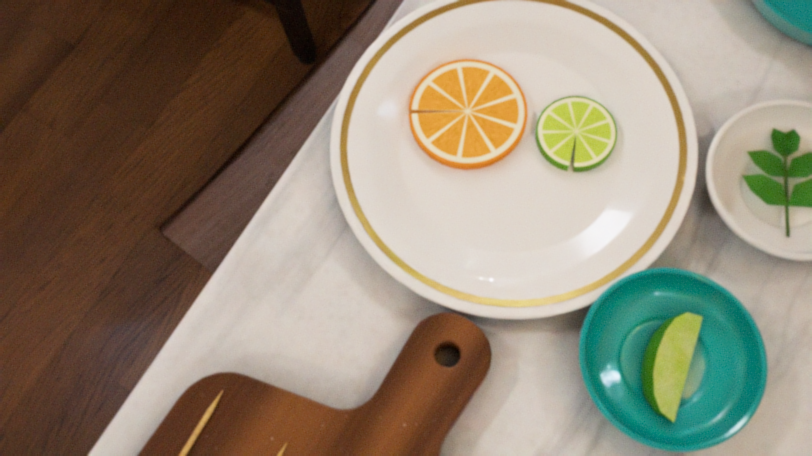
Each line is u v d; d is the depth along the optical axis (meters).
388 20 0.818
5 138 1.545
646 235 0.438
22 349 1.401
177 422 0.418
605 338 0.429
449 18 0.492
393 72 0.484
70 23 1.626
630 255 0.434
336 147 0.465
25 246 1.466
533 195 0.462
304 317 0.451
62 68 1.591
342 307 0.452
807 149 0.459
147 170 1.504
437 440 0.407
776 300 0.439
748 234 0.427
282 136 0.786
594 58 0.483
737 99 0.481
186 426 0.417
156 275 1.432
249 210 0.755
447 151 0.468
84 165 1.515
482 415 0.427
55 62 1.597
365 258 0.461
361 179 0.460
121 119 1.544
